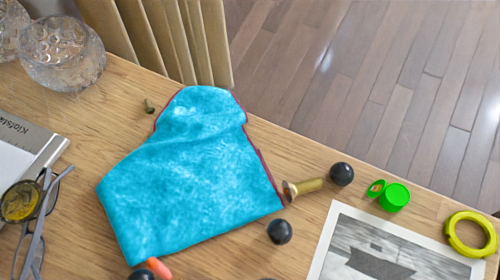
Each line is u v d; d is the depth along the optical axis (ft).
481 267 1.696
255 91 5.334
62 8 3.728
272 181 1.799
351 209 1.784
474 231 1.756
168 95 2.021
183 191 1.732
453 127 5.134
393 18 5.854
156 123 1.942
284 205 1.752
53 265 1.684
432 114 5.207
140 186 1.761
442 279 1.673
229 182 1.783
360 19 5.849
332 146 5.008
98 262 1.687
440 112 5.220
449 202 1.806
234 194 1.773
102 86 2.038
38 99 2.002
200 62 4.167
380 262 1.694
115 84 2.044
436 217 1.777
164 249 1.676
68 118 1.961
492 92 5.345
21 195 1.718
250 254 1.700
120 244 1.676
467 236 1.747
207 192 1.742
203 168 1.787
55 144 1.847
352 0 5.998
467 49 5.626
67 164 1.863
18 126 1.882
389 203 1.715
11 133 1.868
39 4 3.499
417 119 5.176
